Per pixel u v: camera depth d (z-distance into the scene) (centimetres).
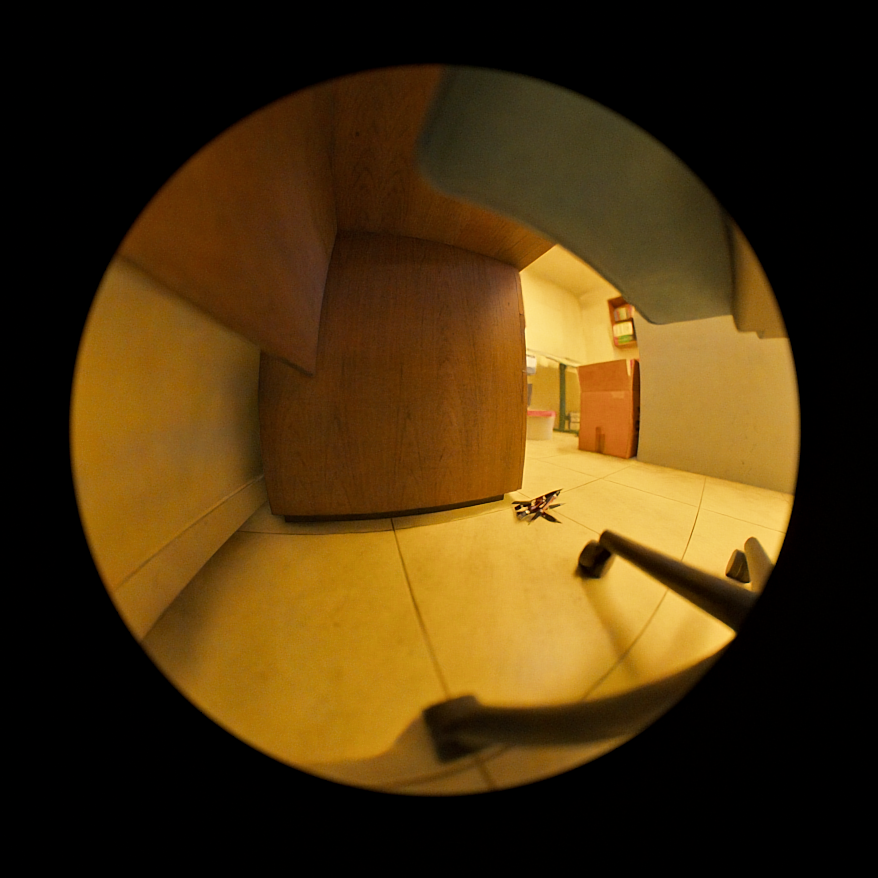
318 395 36.2
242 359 35.5
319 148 9.0
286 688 6.7
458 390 45.2
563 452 117.0
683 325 48.2
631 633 10.1
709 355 38.7
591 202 6.5
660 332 61.6
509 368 49.1
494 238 37.1
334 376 36.8
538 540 34.3
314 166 10.7
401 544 35.2
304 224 16.1
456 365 44.5
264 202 7.3
